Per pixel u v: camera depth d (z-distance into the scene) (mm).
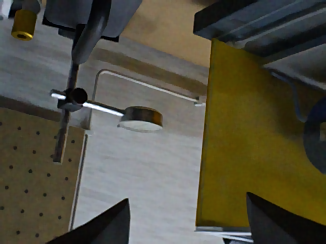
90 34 488
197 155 845
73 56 556
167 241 778
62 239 180
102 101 772
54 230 661
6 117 661
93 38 495
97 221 200
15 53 715
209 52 817
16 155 657
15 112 669
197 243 806
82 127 744
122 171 763
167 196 796
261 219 202
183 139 837
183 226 799
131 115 662
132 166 774
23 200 649
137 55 825
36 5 468
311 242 161
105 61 791
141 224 760
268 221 192
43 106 719
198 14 650
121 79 799
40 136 680
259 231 207
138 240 752
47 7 569
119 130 776
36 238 647
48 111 722
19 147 661
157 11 708
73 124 738
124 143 776
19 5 475
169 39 789
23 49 723
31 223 648
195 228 810
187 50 820
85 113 752
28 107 707
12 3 469
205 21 632
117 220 207
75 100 618
